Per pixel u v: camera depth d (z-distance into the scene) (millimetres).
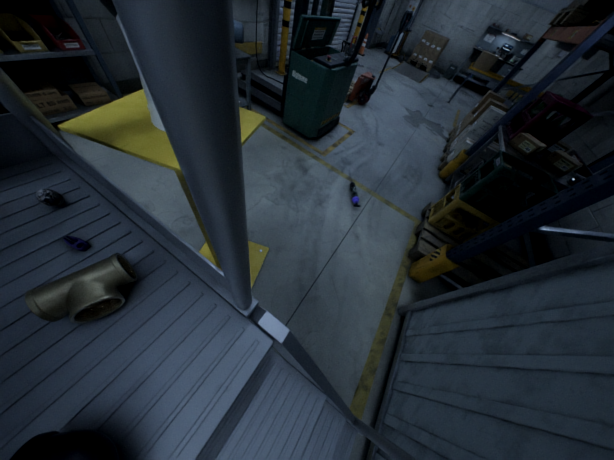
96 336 248
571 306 591
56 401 212
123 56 1933
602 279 567
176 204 1495
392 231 1888
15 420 199
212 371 256
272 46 3248
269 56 3377
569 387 495
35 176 348
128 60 1978
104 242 314
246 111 597
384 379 1163
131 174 1551
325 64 1824
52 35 1336
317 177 2080
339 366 1146
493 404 605
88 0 1585
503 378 630
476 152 2267
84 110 1660
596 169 1910
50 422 204
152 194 1494
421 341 1058
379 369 1187
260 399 431
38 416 204
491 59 4313
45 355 229
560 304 618
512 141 1697
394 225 1943
